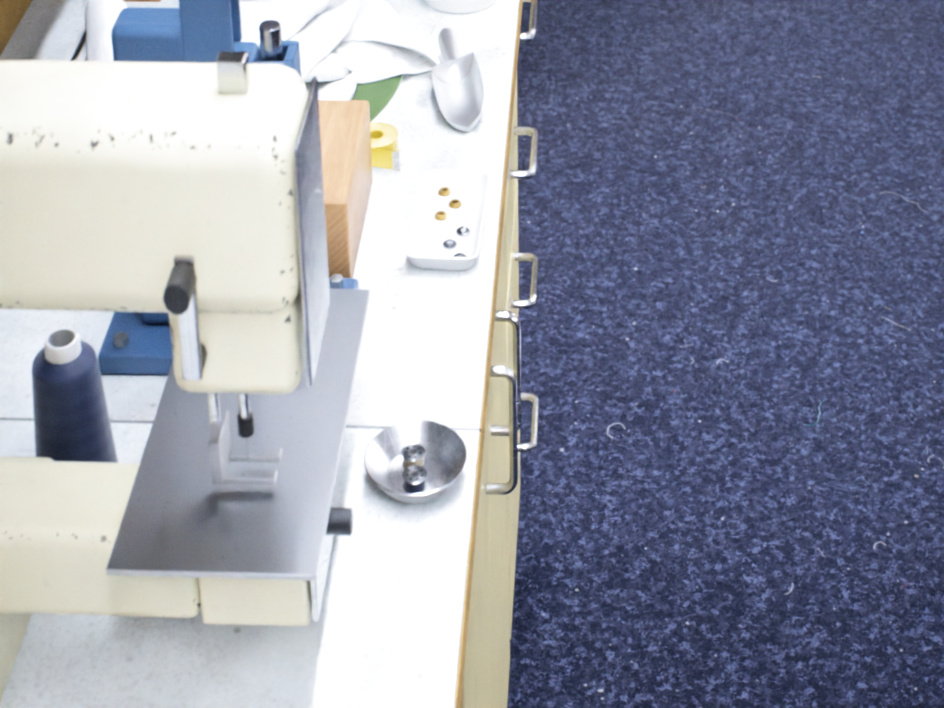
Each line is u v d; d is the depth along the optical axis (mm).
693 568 2918
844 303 3518
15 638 1319
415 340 1652
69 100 1141
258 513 1257
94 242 1138
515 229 2627
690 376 3327
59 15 2178
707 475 3103
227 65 1139
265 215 1129
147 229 1134
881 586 2887
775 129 4062
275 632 1354
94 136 1118
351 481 1493
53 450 1432
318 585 1266
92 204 1128
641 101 4161
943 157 3969
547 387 3297
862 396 3282
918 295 3542
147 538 1235
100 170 1119
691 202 3811
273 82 1162
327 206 1680
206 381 1189
